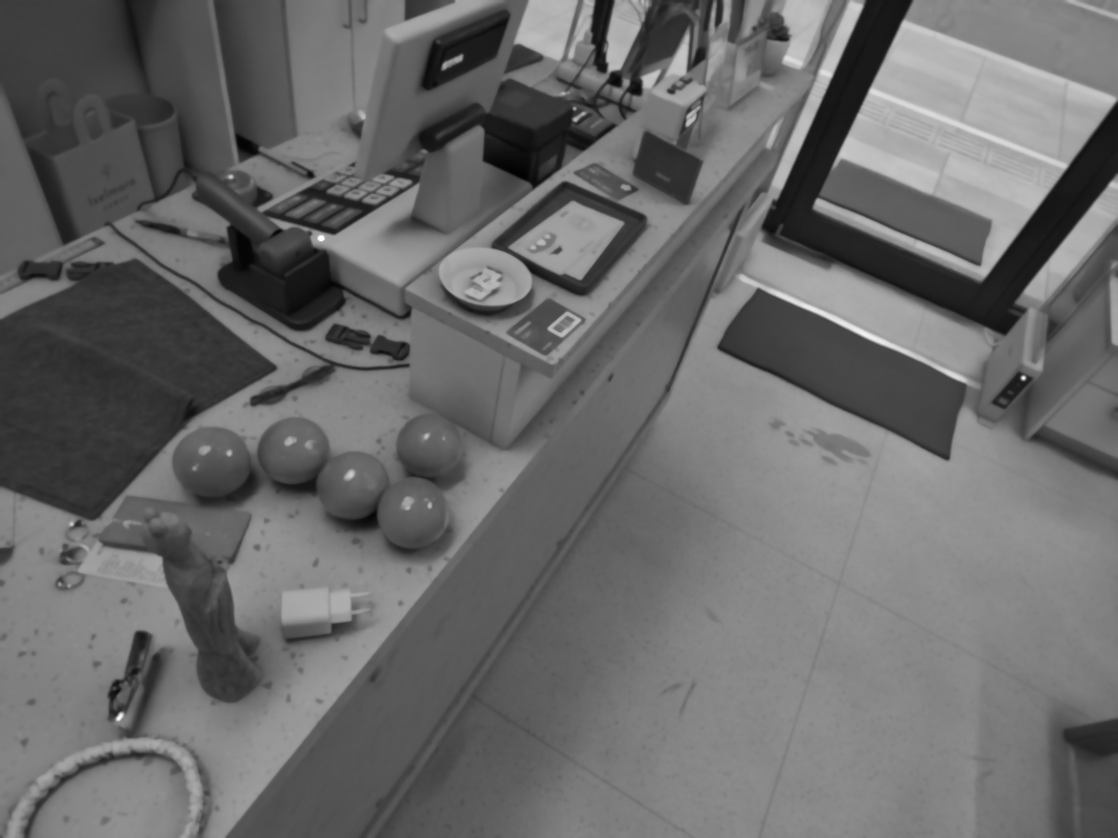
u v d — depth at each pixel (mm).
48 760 600
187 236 1066
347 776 953
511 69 1635
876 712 1756
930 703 1798
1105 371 2278
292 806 801
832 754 1667
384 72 822
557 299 849
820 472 2256
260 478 816
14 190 1858
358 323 1010
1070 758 1768
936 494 2285
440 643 1065
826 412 2448
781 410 2413
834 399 2482
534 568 1507
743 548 2009
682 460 2185
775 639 1838
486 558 1067
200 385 883
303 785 800
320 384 924
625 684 1688
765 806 1563
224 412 867
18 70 2086
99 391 847
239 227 951
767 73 1430
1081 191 2541
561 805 1491
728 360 2536
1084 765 1763
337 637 712
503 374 822
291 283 945
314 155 1268
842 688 1781
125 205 2250
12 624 666
